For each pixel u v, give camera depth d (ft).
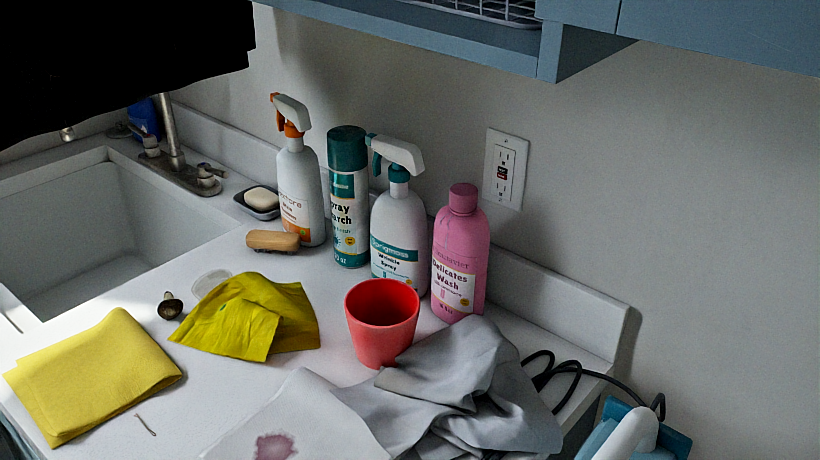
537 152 2.948
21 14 2.754
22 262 4.858
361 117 3.636
